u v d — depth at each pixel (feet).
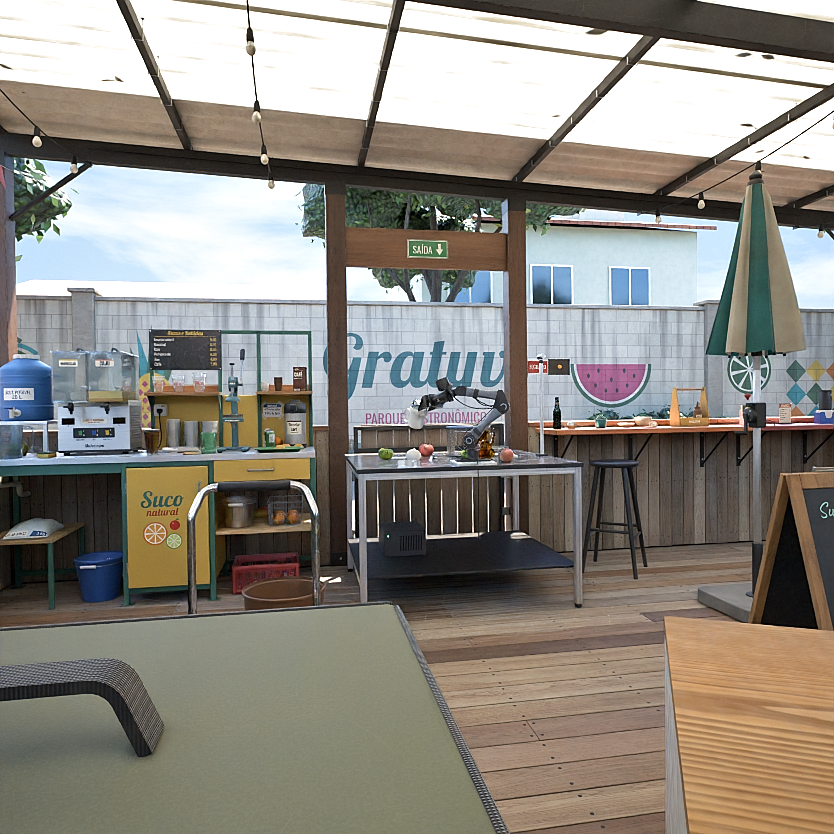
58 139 13.647
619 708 7.660
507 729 7.199
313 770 0.898
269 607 7.559
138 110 12.974
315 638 1.411
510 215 15.360
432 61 10.834
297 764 0.913
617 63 10.798
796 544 7.298
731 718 2.245
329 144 14.296
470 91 11.661
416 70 10.984
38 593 12.816
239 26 9.857
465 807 0.811
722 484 16.525
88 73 11.429
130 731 0.935
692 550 15.818
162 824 0.785
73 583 13.524
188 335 13.817
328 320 14.603
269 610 1.606
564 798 5.925
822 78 11.004
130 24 9.524
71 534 13.699
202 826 0.780
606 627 10.445
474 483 15.579
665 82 11.172
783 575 7.398
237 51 10.728
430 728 1.011
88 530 13.761
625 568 14.168
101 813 0.808
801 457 16.944
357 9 9.491
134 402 12.930
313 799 0.831
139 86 11.988
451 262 15.278
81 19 9.866
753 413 11.049
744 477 16.643
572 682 8.391
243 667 1.258
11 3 9.597
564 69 10.836
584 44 10.194
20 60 11.151
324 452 14.662
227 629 1.476
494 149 14.390
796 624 7.657
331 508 14.667
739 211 16.624
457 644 9.786
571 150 14.228
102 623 1.532
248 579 12.606
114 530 13.859
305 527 12.590
